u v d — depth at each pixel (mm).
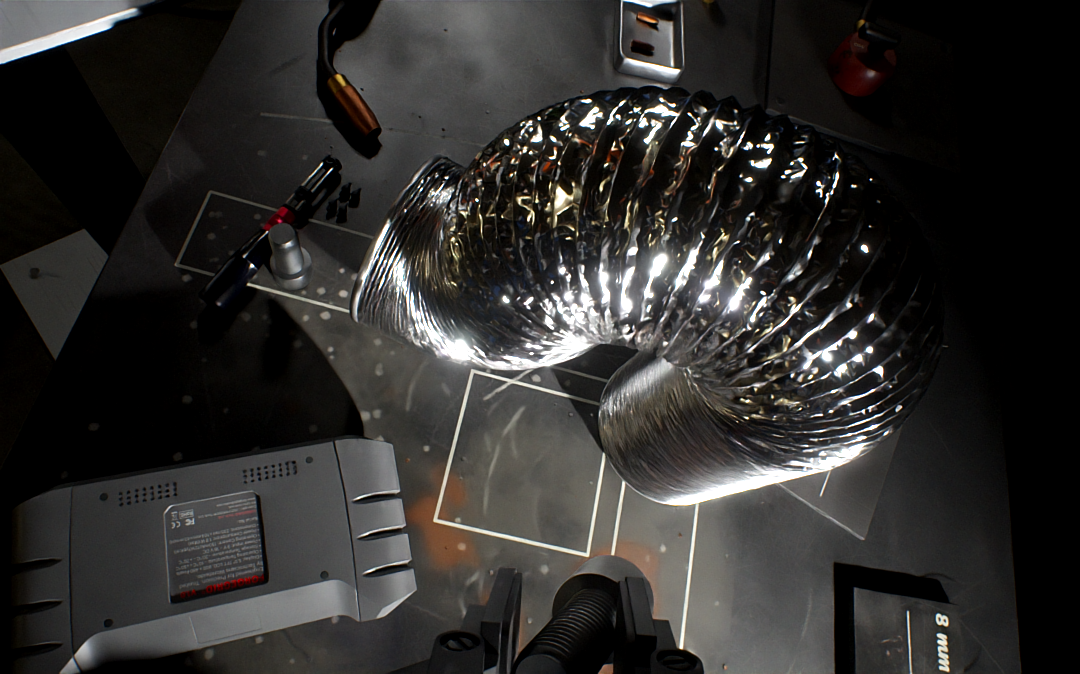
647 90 297
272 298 503
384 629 443
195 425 460
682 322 274
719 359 285
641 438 447
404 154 571
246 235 515
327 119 566
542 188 290
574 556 488
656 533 507
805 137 271
